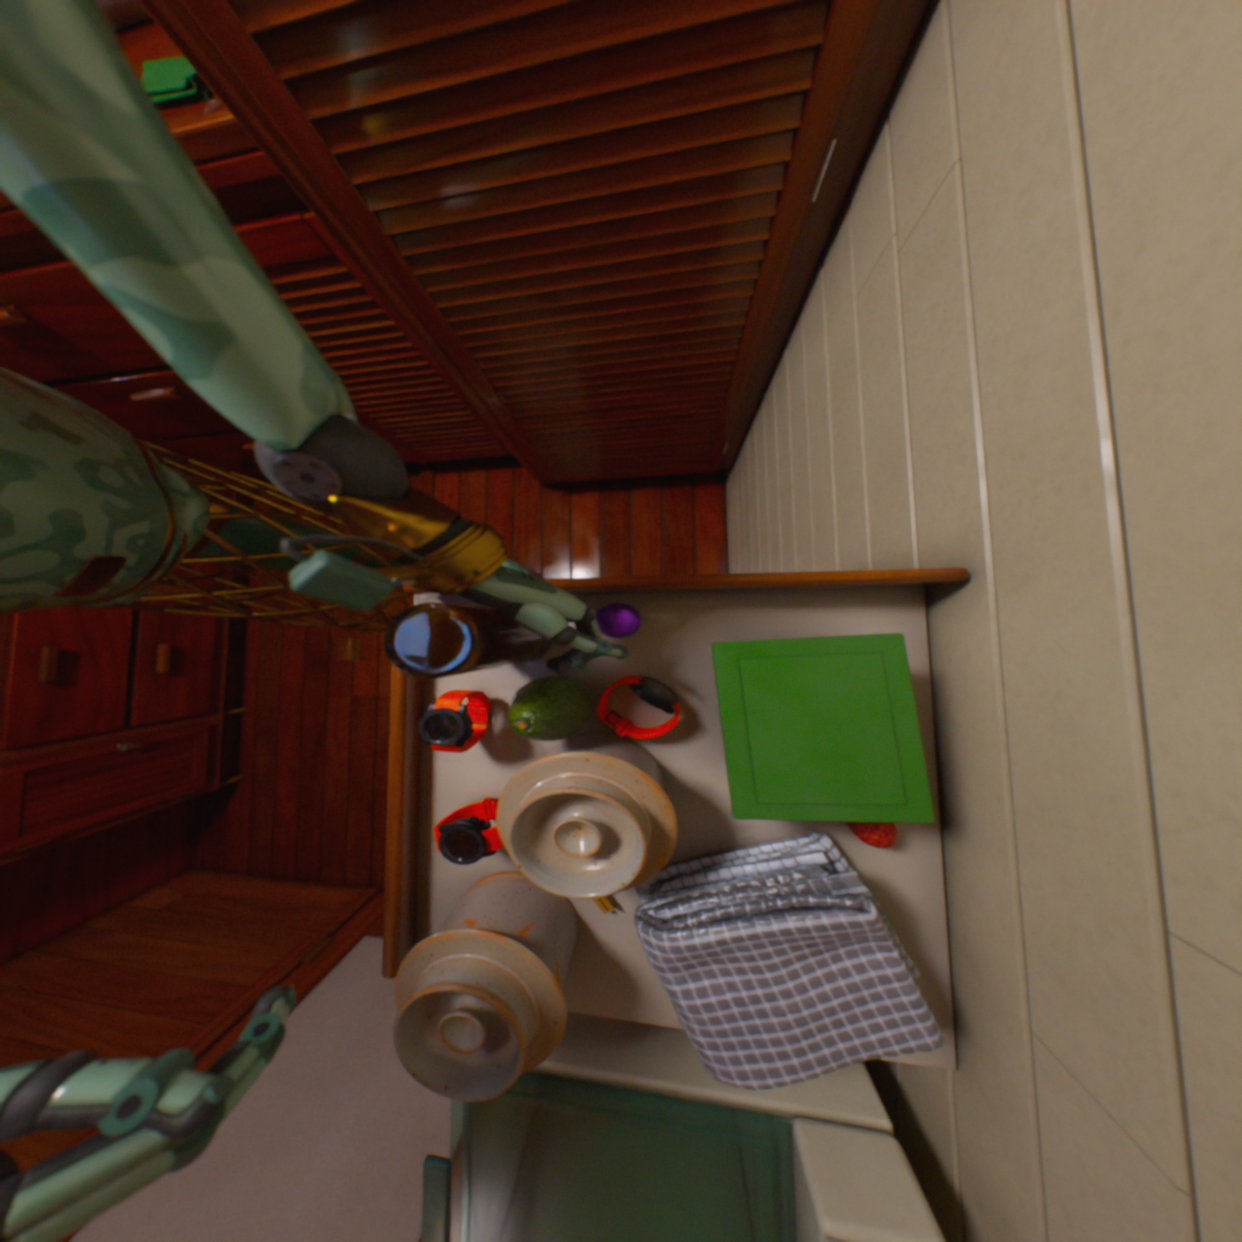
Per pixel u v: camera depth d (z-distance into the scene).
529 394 0.739
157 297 0.105
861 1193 0.253
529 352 0.631
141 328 0.113
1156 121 0.161
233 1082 0.124
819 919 0.229
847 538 0.431
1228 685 0.143
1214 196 0.144
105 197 0.092
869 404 0.381
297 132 0.348
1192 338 0.151
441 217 0.422
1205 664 0.149
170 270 0.103
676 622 0.329
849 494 0.424
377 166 0.376
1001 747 0.240
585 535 1.252
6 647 0.881
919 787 0.228
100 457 0.301
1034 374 0.214
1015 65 0.222
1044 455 0.210
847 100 0.339
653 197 0.406
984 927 0.255
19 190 0.090
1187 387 0.153
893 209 0.339
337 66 0.308
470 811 0.333
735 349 0.627
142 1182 0.116
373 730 1.324
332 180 0.385
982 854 0.256
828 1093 0.307
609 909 0.311
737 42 0.299
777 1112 0.299
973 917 0.264
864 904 0.229
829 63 0.307
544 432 0.872
